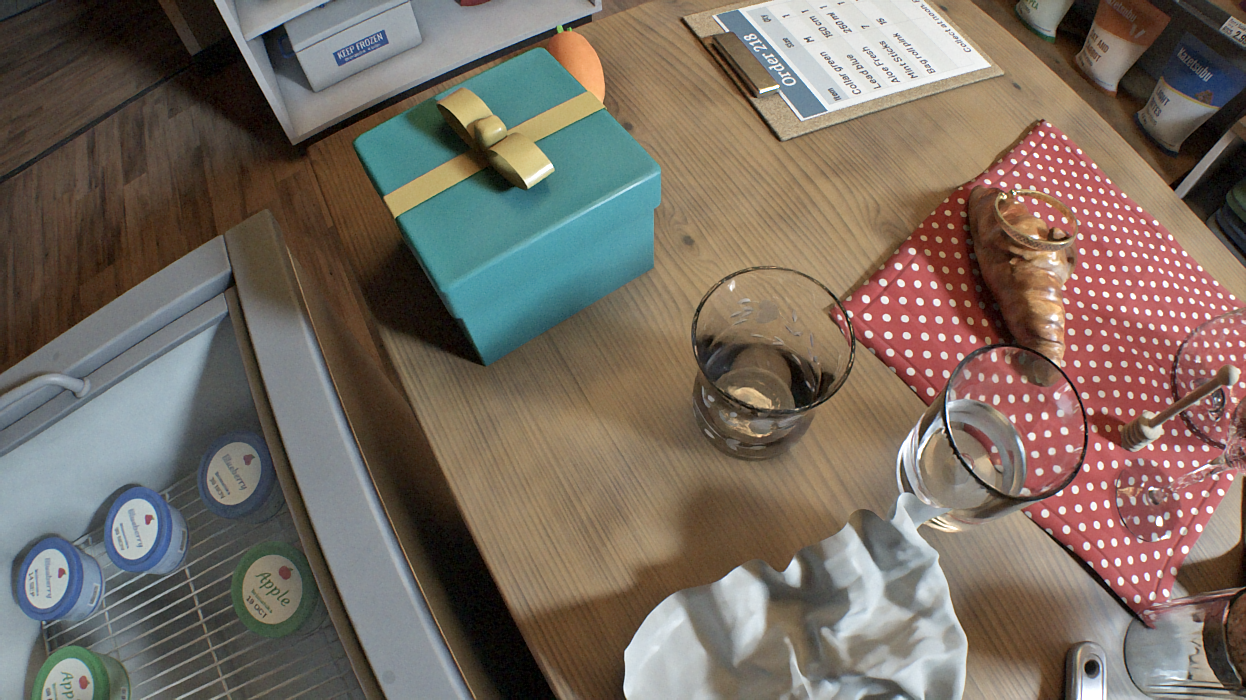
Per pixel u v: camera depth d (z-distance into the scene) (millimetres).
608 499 404
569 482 409
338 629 427
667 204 495
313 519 445
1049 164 501
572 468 413
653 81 553
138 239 1676
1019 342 422
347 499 450
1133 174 500
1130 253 459
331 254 1602
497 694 483
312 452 466
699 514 397
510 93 415
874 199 491
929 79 542
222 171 1760
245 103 1883
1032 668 342
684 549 389
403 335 458
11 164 1893
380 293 474
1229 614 265
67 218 1744
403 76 1727
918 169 503
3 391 501
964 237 474
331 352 566
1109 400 407
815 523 391
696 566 384
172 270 545
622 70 561
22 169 1871
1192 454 388
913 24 576
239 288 532
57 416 508
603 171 383
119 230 1698
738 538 390
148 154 1828
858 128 523
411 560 467
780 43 564
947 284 456
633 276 464
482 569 779
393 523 475
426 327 460
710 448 415
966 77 545
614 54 570
